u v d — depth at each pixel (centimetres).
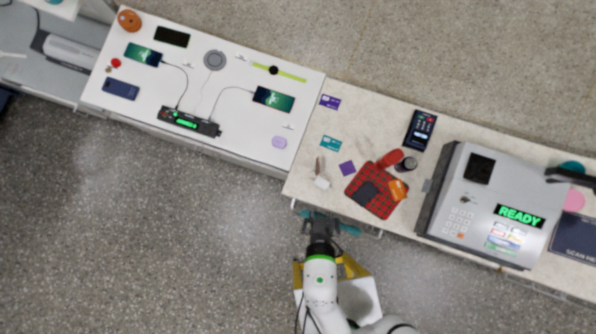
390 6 251.1
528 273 144.1
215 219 237.3
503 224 129.9
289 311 231.8
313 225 120.5
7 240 236.2
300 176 147.7
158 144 242.1
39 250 235.5
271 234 236.3
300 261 234.7
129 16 146.2
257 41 248.8
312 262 114.1
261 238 236.1
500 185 129.8
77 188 239.3
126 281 233.6
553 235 145.5
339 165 147.6
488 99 244.9
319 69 247.0
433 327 230.9
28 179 239.9
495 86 245.7
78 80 170.1
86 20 172.8
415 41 248.7
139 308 232.0
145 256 235.1
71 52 164.1
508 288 233.2
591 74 246.2
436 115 148.1
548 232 129.6
